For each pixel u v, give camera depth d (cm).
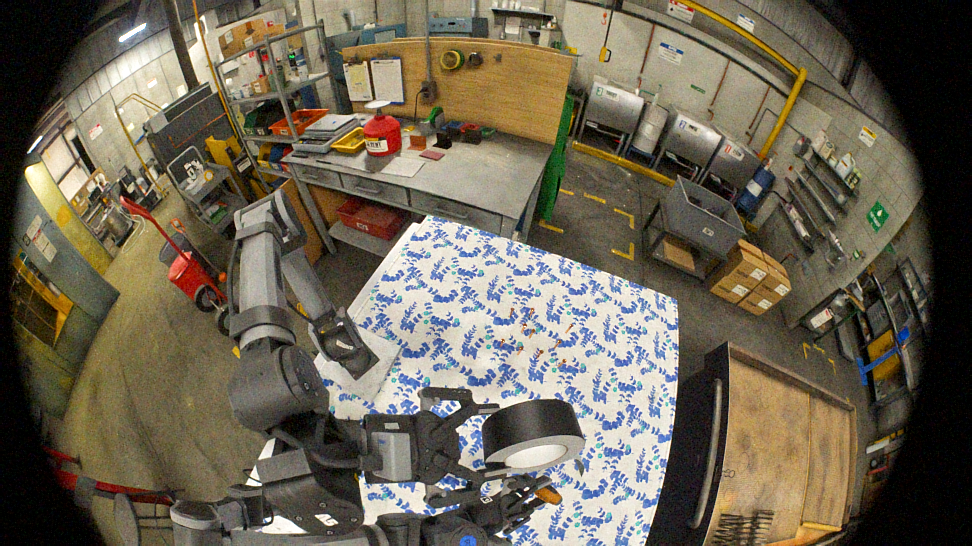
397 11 284.2
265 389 15.2
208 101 181.2
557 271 79.6
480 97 125.7
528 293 74.7
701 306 178.6
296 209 155.3
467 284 75.9
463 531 25.0
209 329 151.9
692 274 189.2
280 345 19.6
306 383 17.6
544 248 207.9
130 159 257.0
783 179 172.4
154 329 142.1
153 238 215.2
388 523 26.4
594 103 276.5
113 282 165.6
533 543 37.8
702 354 153.5
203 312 159.8
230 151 168.2
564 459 29.4
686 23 168.7
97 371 93.6
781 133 181.3
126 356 118.0
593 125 291.8
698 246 167.3
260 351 17.2
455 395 28.6
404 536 25.6
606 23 224.9
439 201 108.6
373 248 177.0
